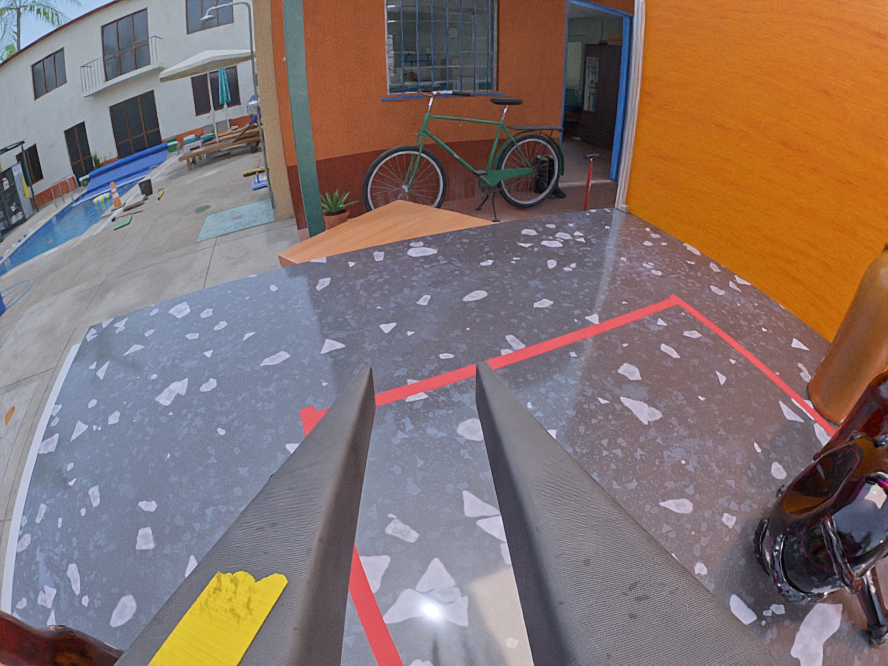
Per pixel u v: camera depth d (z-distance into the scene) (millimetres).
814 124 417
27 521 230
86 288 2463
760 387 434
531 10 2662
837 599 183
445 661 220
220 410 418
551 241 780
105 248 3198
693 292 631
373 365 488
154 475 332
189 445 372
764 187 571
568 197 3642
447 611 255
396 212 1431
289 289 638
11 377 1506
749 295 629
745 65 496
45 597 170
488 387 112
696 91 631
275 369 479
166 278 2484
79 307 2210
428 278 658
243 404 428
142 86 7973
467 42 6668
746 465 341
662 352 501
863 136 332
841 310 471
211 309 594
